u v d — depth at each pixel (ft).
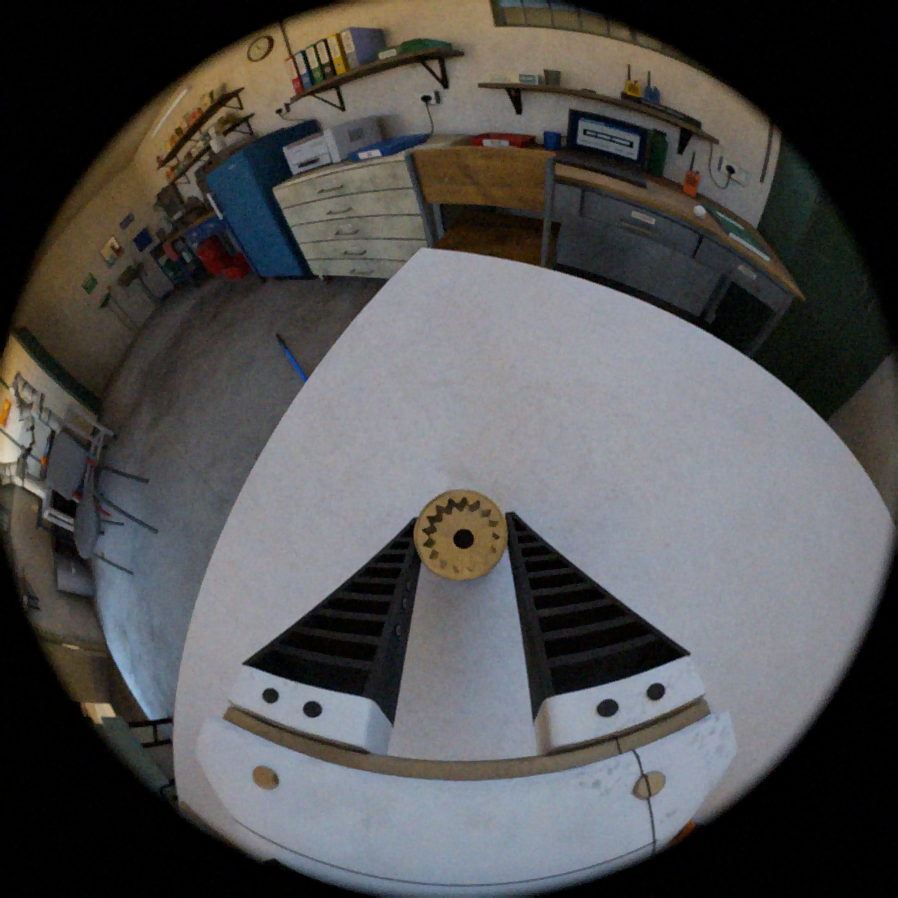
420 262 0.800
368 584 0.280
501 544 0.338
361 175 2.716
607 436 0.514
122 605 2.919
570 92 1.450
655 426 0.509
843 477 0.316
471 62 1.529
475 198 2.137
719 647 0.306
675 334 0.598
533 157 1.526
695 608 0.357
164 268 7.604
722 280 2.994
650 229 1.966
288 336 4.868
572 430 0.528
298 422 0.608
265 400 4.291
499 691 0.362
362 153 2.514
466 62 1.542
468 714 0.349
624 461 0.491
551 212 1.990
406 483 0.524
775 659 0.226
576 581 0.262
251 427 4.112
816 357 1.709
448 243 3.011
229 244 7.398
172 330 6.504
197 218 4.286
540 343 0.617
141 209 4.523
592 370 0.576
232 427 4.183
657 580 0.397
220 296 6.473
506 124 2.622
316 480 0.547
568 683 0.174
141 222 5.027
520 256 2.764
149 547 3.449
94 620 2.519
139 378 5.887
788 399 0.475
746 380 0.520
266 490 0.551
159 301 8.582
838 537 0.260
